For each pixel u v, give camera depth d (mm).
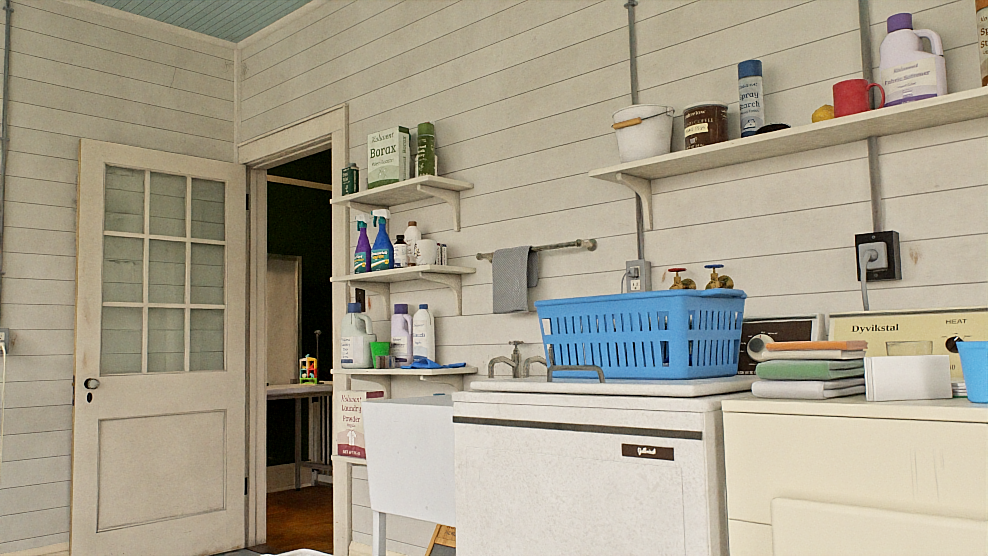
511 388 1843
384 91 3450
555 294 2727
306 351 6088
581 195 2669
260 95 4192
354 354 3142
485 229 2978
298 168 6163
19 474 3439
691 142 2221
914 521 1206
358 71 3590
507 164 2915
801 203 2145
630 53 2534
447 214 3129
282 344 5824
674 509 1499
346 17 3677
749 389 1697
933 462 1222
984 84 1741
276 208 5992
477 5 3067
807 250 2127
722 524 1491
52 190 3624
